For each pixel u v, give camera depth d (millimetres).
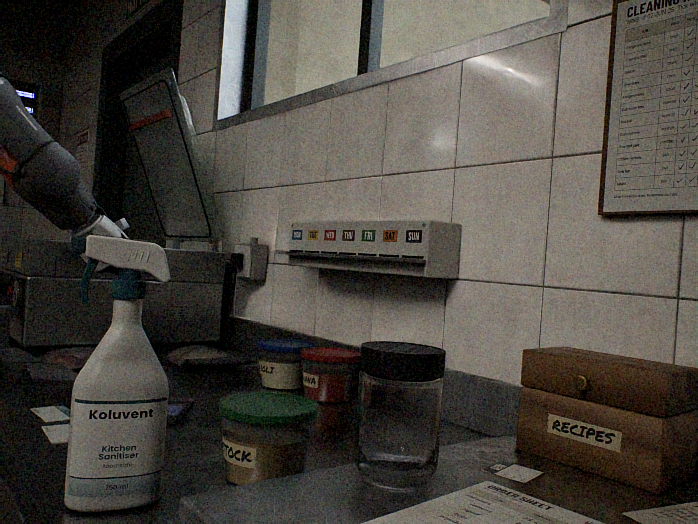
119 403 601
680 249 792
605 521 544
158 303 1592
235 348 1685
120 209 2959
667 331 797
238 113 1949
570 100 929
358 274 1310
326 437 915
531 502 574
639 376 644
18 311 1434
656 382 631
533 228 968
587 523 534
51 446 786
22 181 1207
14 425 863
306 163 1495
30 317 1406
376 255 1136
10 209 3485
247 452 680
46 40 3563
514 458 712
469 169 1081
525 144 990
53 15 3581
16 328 1457
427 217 1156
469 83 1093
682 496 624
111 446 600
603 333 866
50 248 1426
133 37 2605
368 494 568
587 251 893
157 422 622
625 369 655
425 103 1179
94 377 599
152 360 627
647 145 815
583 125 910
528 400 742
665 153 796
